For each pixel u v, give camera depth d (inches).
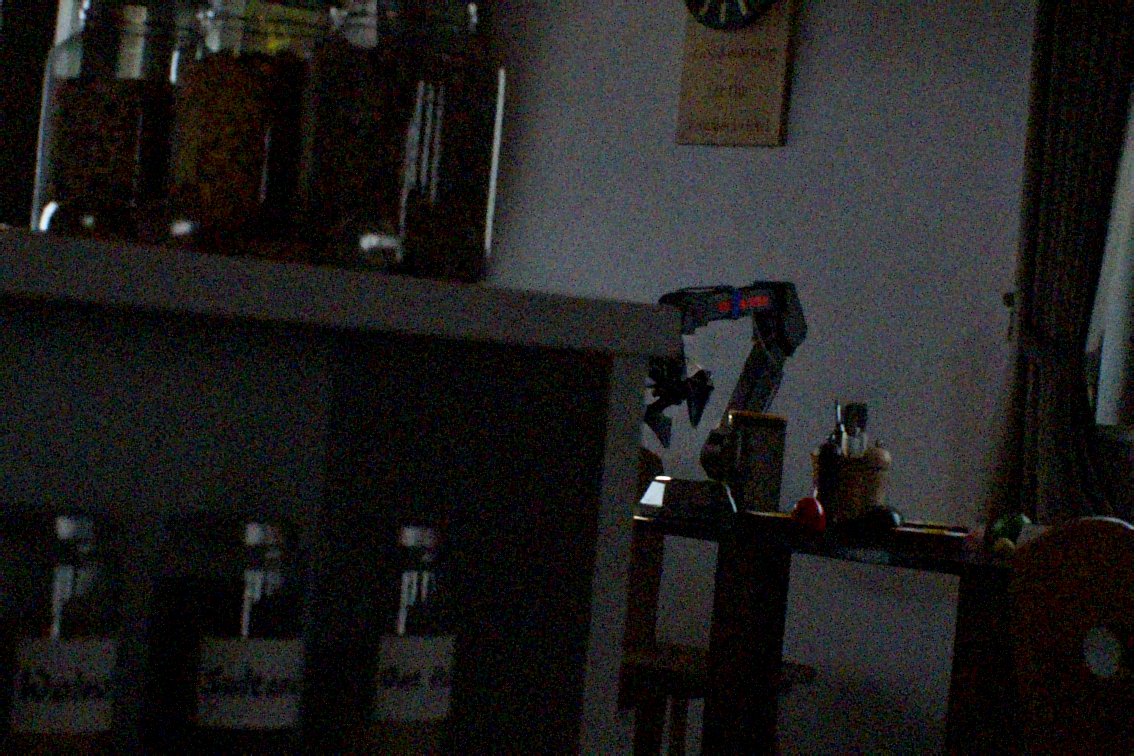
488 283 263.47
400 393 93.91
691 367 245.98
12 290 71.00
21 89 294.45
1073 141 215.80
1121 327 219.48
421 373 93.29
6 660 74.98
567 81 258.17
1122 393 220.15
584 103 256.56
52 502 88.39
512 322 83.27
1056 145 217.88
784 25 240.17
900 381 230.68
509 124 262.87
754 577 203.08
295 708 81.31
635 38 252.80
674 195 248.52
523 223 260.86
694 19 247.08
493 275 263.09
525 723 89.12
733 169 244.12
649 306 87.43
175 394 91.49
